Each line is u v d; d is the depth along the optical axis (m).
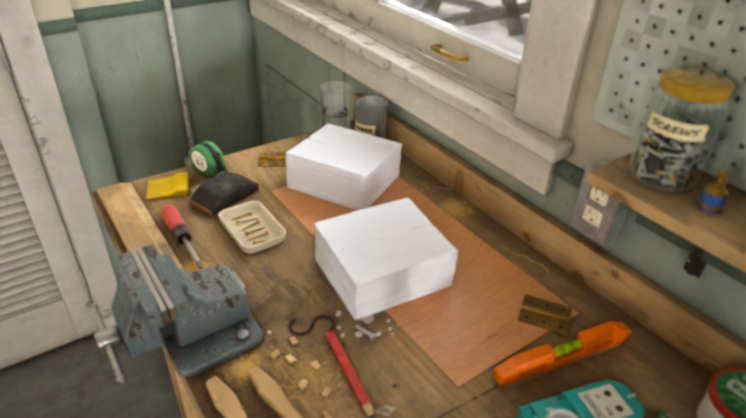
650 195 0.702
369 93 1.385
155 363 1.921
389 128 1.320
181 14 1.708
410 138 1.262
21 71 1.463
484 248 1.035
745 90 0.662
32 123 1.539
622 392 0.751
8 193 1.616
